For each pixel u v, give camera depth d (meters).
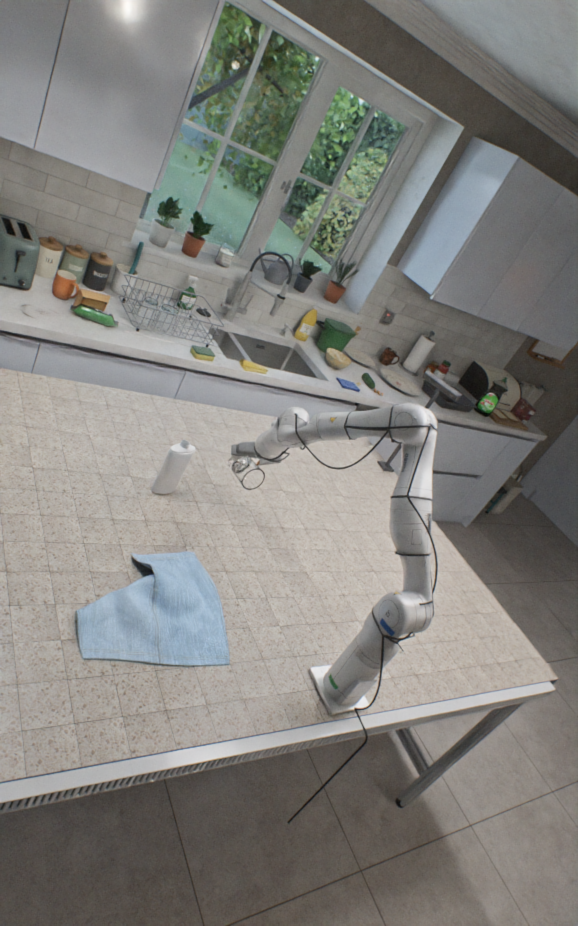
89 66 1.923
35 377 1.939
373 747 2.472
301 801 2.140
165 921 1.672
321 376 3.075
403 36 2.582
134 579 1.438
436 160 3.109
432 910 2.034
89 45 1.887
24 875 1.614
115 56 1.933
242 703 1.293
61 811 1.776
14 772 0.989
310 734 1.311
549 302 3.564
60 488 1.577
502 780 2.641
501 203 2.938
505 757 2.761
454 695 1.614
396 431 1.306
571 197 3.092
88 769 1.047
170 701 1.220
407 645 1.693
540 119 3.098
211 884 1.798
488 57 2.668
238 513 1.838
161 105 2.076
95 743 1.085
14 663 1.138
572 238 3.290
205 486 1.874
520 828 2.475
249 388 2.745
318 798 2.178
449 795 2.449
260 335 3.160
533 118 3.089
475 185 2.986
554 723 3.114
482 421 3.645
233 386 2.700
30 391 1.865
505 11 1.958
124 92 2.008
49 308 2.297
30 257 2.243
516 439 3.948
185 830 1.888
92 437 1.817
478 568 4.070
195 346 2.543
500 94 2.927
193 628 1.385
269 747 1.240
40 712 1.086
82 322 2.326
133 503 1.658
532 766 2.792
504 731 2.898
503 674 1.783
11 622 1.204
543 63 2.303
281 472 2.151
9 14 1.765
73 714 1.110
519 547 4.622
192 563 1.559
